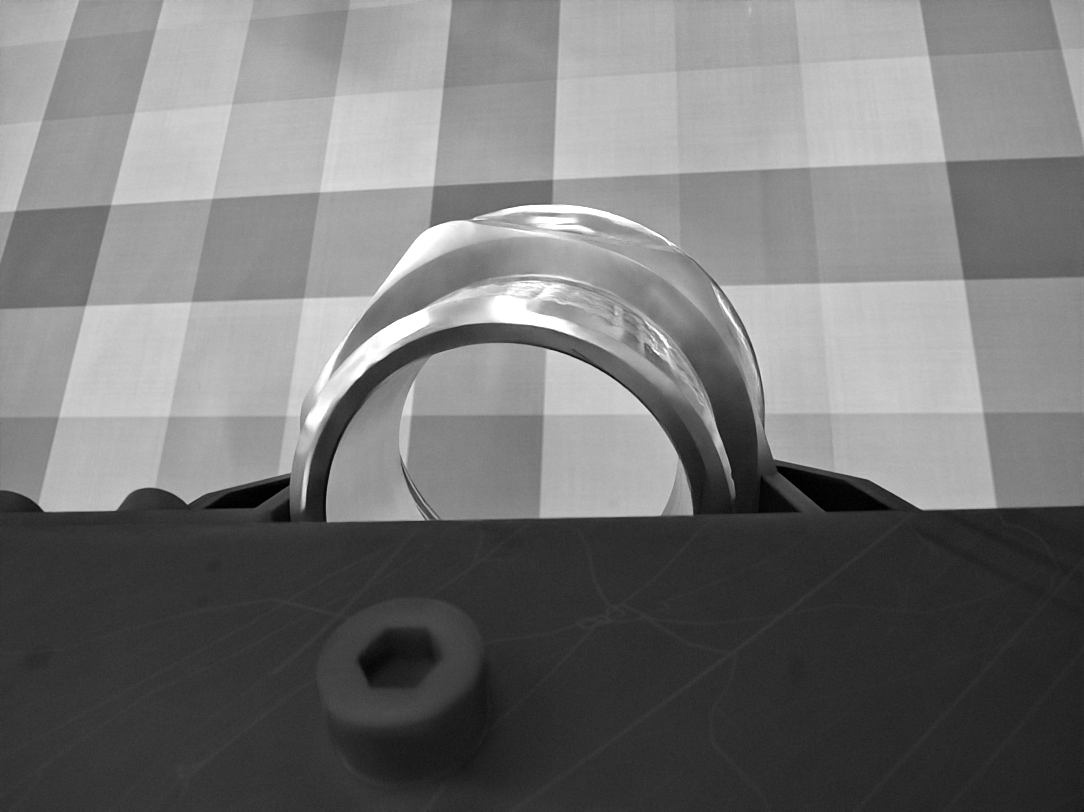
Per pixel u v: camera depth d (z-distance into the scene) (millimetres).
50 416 228
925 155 212
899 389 193
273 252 235
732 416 86
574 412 204
